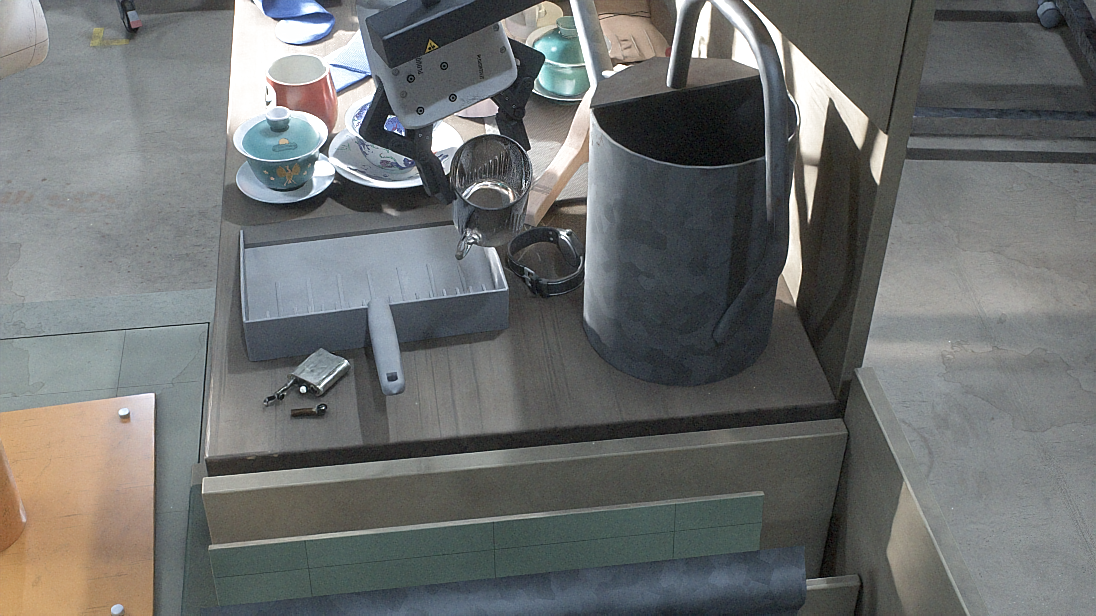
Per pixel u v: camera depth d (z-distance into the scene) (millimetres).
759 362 1306
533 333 1334
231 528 1201
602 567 1067
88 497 2220
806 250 1321
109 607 2053
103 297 2625
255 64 1718
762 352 1317
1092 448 2352
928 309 2630
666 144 1318
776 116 1044
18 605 2054
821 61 1038
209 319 2580
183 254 2730
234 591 1127
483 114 1624
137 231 2786
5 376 2453
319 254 1418
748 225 1176
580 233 1458
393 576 1142
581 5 1394
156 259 2717
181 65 3291
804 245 1326
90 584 2086
